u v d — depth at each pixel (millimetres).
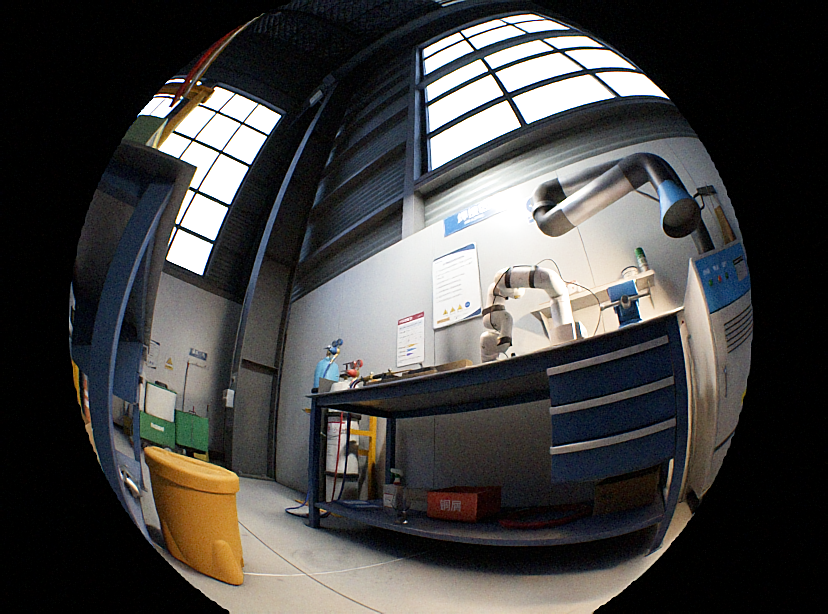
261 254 4272
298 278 4940
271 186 6986
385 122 4603
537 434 1639
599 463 769
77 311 531
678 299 1227
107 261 457
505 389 1561
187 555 414
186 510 507
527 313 1931
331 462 2235
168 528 440
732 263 560
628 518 670
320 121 5948
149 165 267
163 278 4149
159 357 3855
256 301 4137
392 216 3658
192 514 514
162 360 3893
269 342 4159
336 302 3449
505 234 2222
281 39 8074
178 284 4401
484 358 1323
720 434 472
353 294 3271
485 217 2393
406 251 2913
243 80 6559
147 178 281
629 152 1587
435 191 3267
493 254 2245
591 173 1437
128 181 244
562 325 1046
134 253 264
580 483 1347
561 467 855
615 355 829
